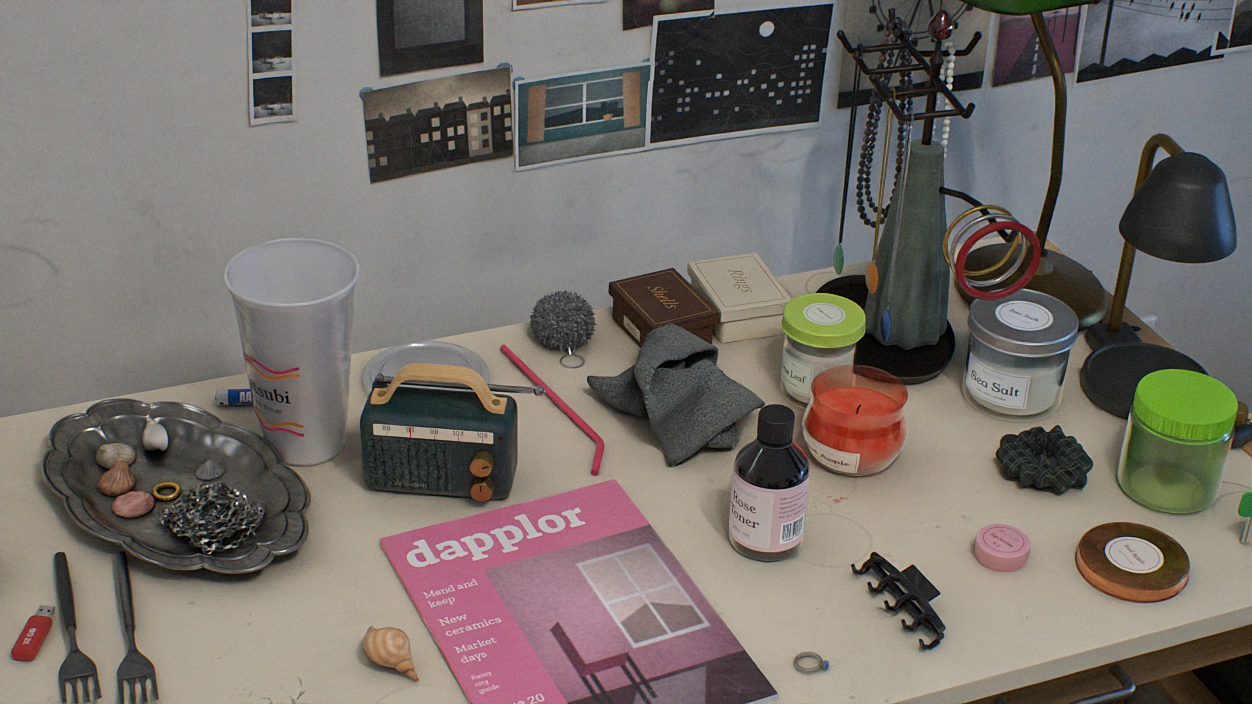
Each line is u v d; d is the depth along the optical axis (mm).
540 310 1832
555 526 1598
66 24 1712
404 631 1491
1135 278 2391
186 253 1875
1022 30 2119
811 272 1978
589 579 1541
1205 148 2321
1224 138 2325
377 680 1443
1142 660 1590
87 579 1530
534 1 1873
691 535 1604
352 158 1890
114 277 1859
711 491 1656
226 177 1849
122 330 1892
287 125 1845
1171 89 2251
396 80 1865
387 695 1430
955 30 2083
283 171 1869
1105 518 1642
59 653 1456
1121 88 2221
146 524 1585
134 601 1510
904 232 1799
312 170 1880
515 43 1893
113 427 1685
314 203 1900
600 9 1909
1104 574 1557
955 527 1625
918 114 1670
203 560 1528
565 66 1928
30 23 1699
